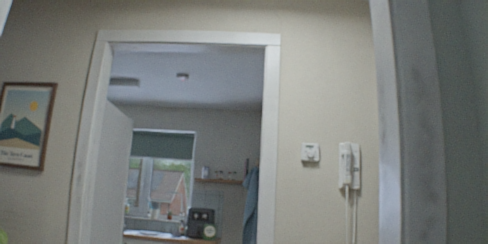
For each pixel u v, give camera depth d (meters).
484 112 0.553
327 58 1.907
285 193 1.725
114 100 4.074
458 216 0.536
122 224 2.328
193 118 4.195
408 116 0.564
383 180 0.628
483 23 0.554
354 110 1.834
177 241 3.268
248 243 2.922
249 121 4.192
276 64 1.879
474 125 0.576
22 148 1.754
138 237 3.270
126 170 2.415
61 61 1.894
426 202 0.528
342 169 1.733
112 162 2.151
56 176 1.728
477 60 0.577
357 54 1.915
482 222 0.531
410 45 0.596
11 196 1.693
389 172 0.600
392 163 0.590
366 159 1.770
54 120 1.805
